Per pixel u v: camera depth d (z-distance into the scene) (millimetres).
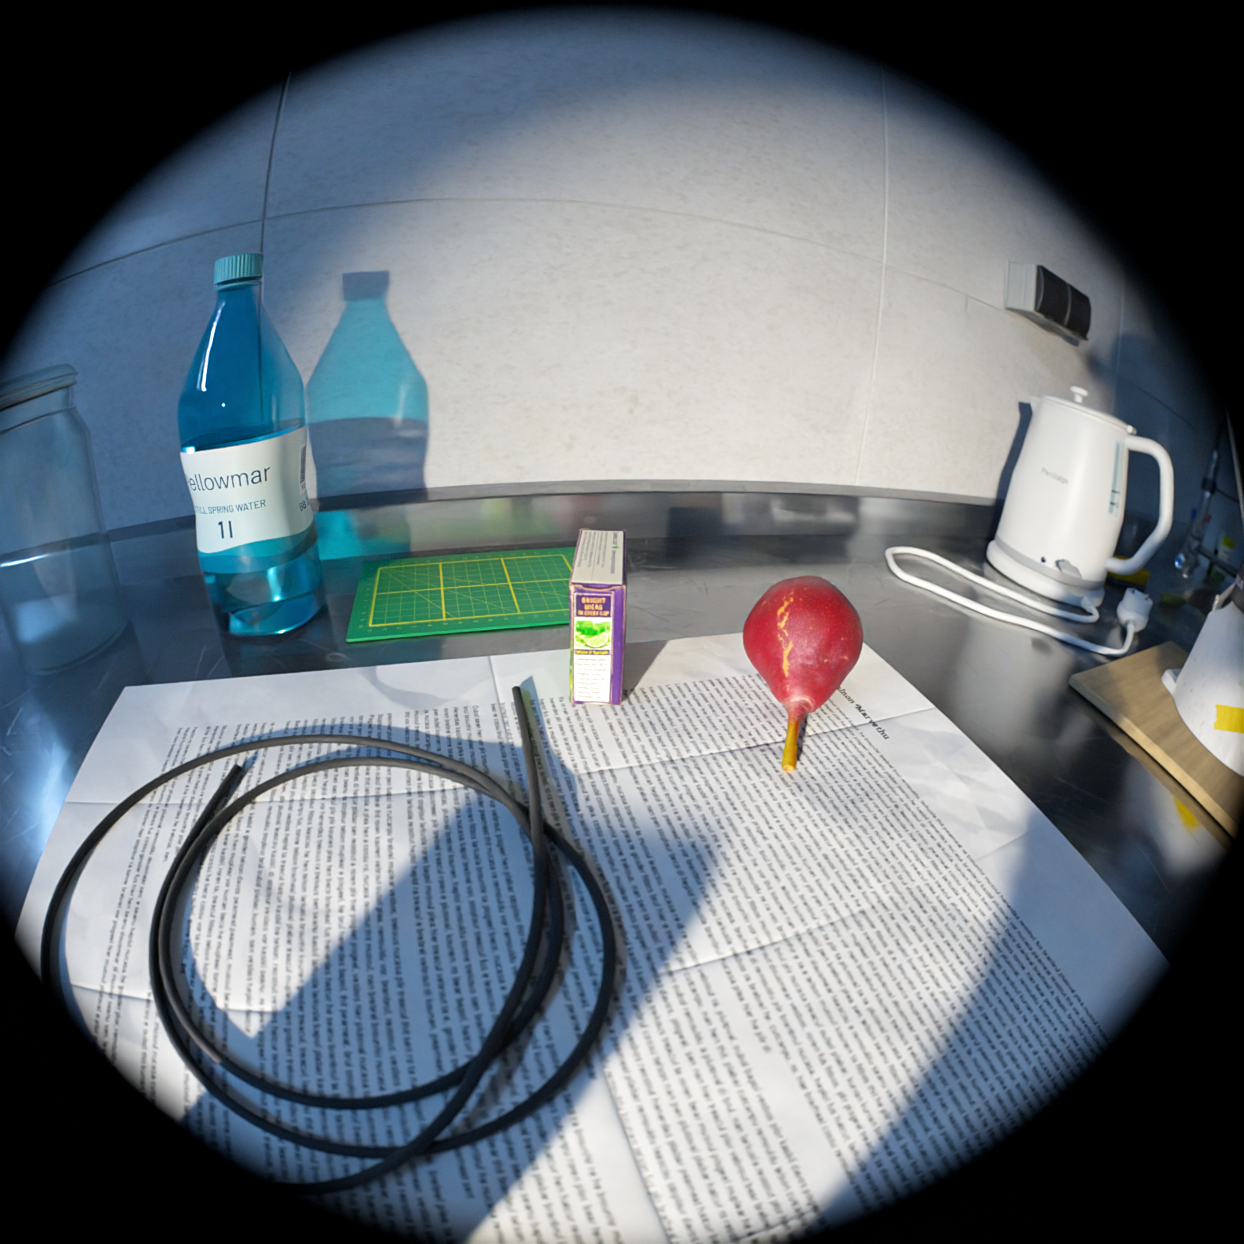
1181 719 289
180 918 165
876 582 492
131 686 291
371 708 299
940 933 182
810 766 276
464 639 369
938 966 168
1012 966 161
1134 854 199
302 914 182
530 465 521
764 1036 152
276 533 328
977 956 169
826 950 182
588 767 271
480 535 506
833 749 287
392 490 494
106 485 400
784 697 293
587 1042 147
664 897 207
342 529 469
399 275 397
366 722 288
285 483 324
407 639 365
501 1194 98
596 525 530
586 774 267
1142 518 798
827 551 552
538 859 211
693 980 173
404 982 164
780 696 296
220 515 308
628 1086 136
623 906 202
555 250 419
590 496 515
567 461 528
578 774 266
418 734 284
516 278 425
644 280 451
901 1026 148
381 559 478
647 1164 110
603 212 407
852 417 573
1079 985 143
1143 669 357
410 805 241
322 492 479
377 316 412
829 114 371
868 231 457
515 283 428
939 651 386
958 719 313
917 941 181
